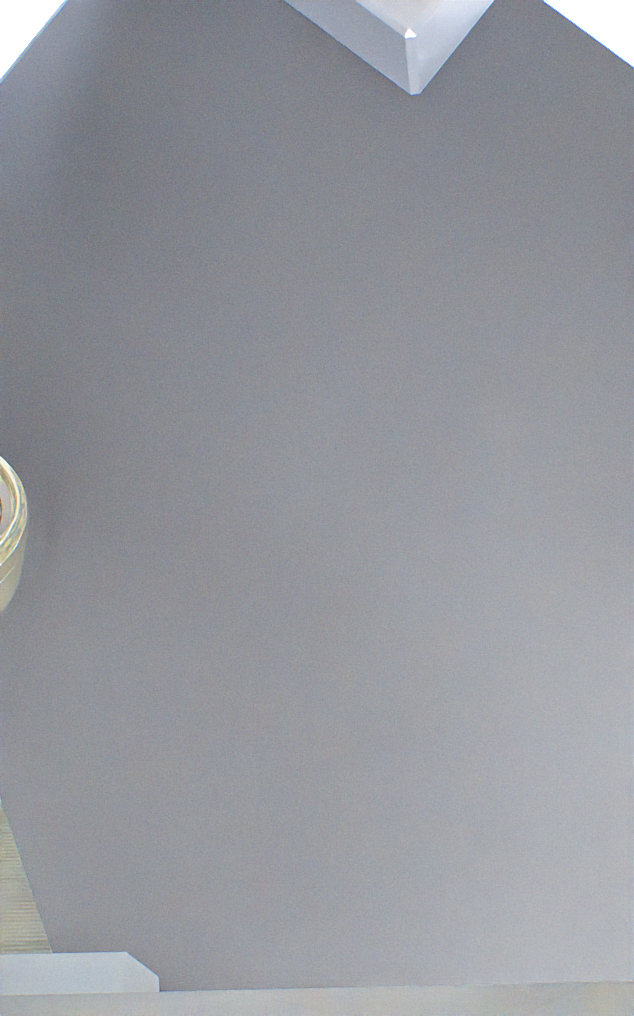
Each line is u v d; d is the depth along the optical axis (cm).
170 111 43.9
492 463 42.9
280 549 42.9
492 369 43.1
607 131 43.6
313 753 42.4
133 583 42.9
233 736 42.5
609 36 131.5
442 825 42.2
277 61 43.9
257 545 42.9
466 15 42.6
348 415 43.1
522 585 42.7
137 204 43.7
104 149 43.8
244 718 42.5
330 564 42.8
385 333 43.3
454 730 42.4
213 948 42.1
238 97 43.9
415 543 42.8
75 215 43.7
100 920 42.2
